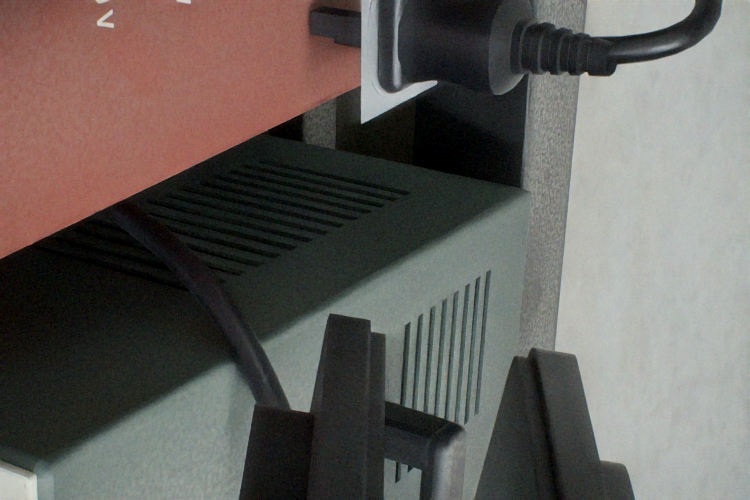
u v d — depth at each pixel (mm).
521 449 145
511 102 445
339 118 612
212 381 282
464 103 454
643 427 578
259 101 320
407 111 592
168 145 292
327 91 347
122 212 314
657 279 554
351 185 418
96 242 354
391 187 418
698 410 562
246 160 438
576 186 560
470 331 403
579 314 578
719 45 512
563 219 494
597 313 573
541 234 477
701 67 518
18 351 285
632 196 549
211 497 291
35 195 258
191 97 296
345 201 401
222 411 288
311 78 339
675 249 546
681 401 565
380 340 153
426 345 376
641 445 581
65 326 300
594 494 133
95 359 284
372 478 130
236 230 370
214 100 304
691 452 569
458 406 408
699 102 522
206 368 283
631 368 572
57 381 273
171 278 332
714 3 304
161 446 270
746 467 558
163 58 284
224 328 287
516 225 418
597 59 298
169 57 286
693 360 556
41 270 332
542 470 137
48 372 276
